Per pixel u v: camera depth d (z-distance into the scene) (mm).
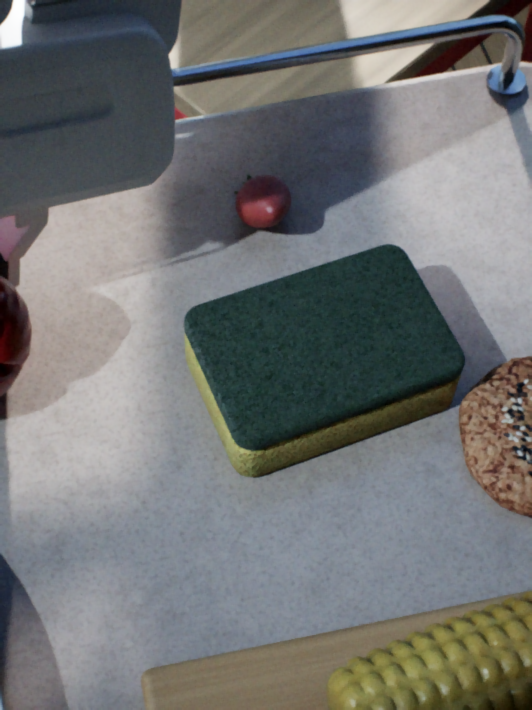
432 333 479
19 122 441
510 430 478
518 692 381
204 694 424
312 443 473
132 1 442
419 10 791
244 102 748
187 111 756
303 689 426
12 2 399
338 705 390
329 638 435
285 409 460
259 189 522
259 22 782
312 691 426
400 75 767
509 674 382
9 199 460
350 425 473
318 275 491
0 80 421
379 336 478
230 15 784
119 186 483
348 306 484
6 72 420
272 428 456
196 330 477
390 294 488
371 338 477
